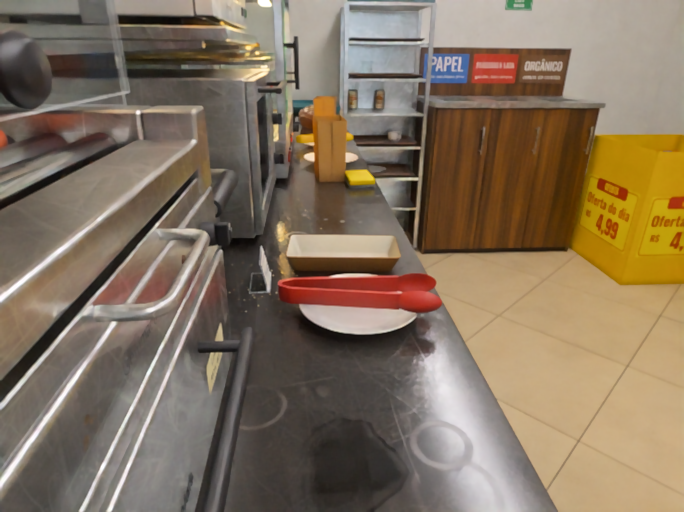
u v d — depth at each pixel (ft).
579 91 10.576
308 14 9.586
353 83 10.080
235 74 2.860
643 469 4.969
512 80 10.307
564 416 5.689
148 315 0.687
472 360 1.834
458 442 1.446
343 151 4.221
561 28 10.010
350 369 1.775
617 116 10.866
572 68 10.361
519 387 6.177
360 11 9.521
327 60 9.967
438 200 9.690
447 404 1.603
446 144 9.221
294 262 2.510
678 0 9.934
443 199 9.688
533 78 10.319
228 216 2.787
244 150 2.634
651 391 6.126
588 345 7.085
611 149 9.128
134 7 2.313
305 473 1.335
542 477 4.864
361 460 1.377
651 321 7.741
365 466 1.357
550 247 10.421
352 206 3.664
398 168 10.614
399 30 9.712
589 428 5.509
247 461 1.372
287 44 3.941
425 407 1.588
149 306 0.690
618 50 10.269
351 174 4.301
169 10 2.328
